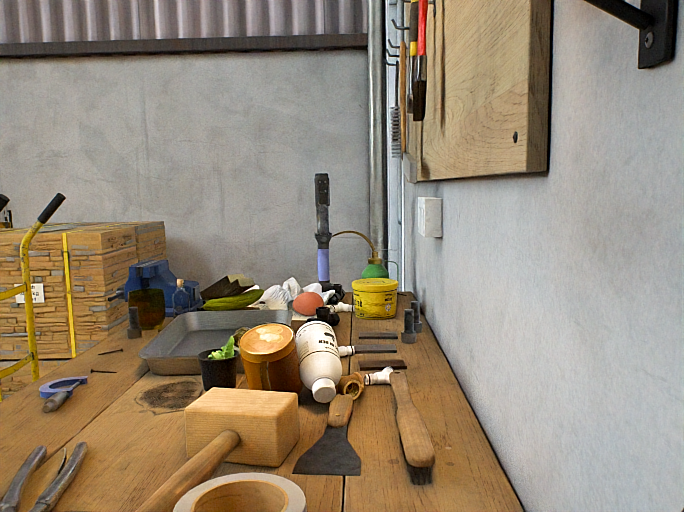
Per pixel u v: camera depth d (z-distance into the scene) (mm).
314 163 3057
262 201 3091
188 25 2989
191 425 663
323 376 800
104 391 904
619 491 354
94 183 3105
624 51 338
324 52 2983
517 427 583
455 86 800
